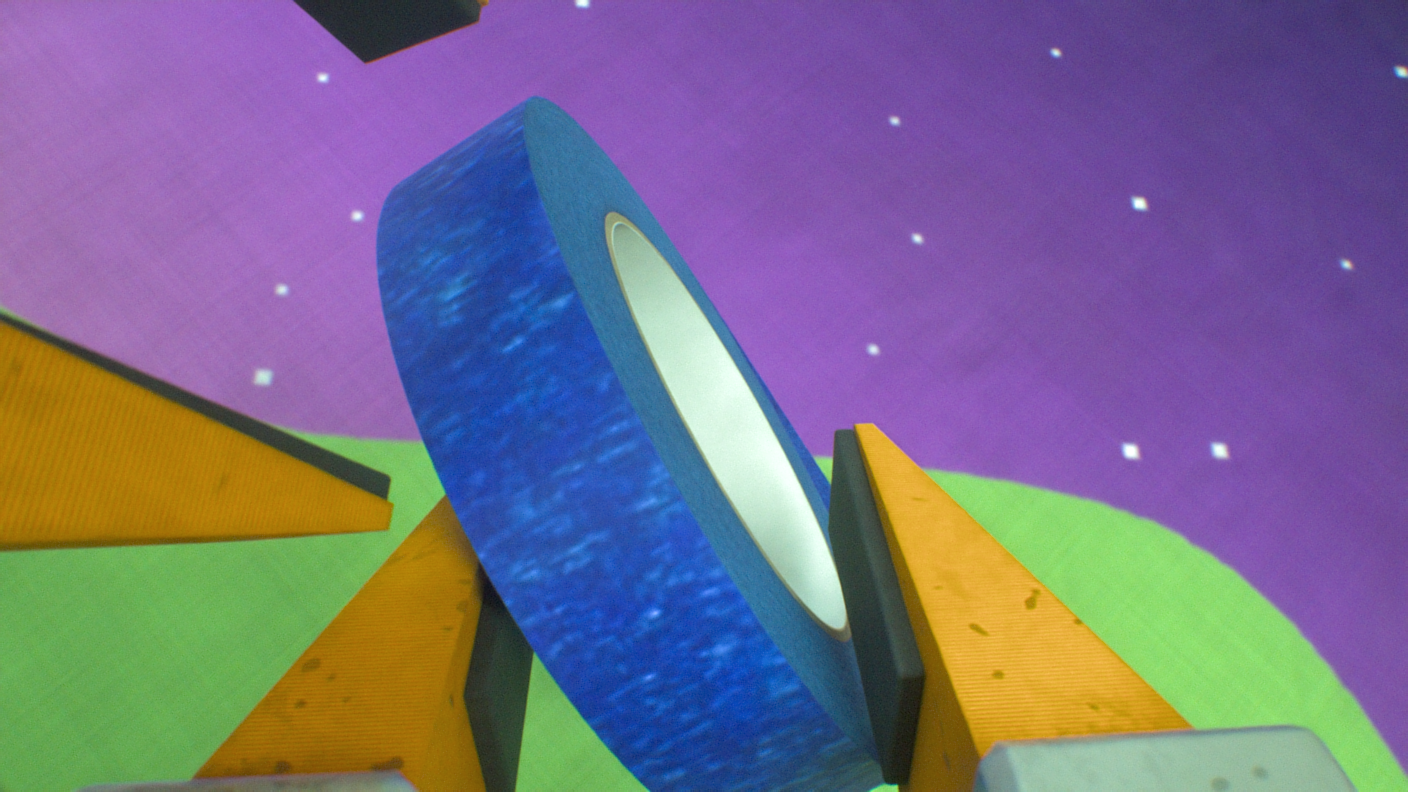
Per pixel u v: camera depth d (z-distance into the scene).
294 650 0.319
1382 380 0.393
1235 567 0.357
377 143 0.397
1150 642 0.344
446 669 0.067
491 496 0.072
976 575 0.075
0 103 0.390
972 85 0.435
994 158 0.420
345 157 0.394
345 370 0.358
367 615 0.073
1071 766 0.054
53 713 0.306
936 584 0.074
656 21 0.434
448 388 0.074
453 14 0.082
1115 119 0.434
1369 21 0.472
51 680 0.309
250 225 0.378
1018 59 0.443
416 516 0.340
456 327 0.075
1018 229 0.407
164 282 0.366
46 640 0.314
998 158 0.420
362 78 0.409
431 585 0.076
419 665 0.068
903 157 0.416
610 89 0.417
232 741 0.062
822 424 0.366
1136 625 0.346
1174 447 0.374
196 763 0.304
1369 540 0.366
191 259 0.371
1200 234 0.414
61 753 0.302
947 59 0.439
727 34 0.434
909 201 0.408
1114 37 0.453
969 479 0.362
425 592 0.075
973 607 0.072
